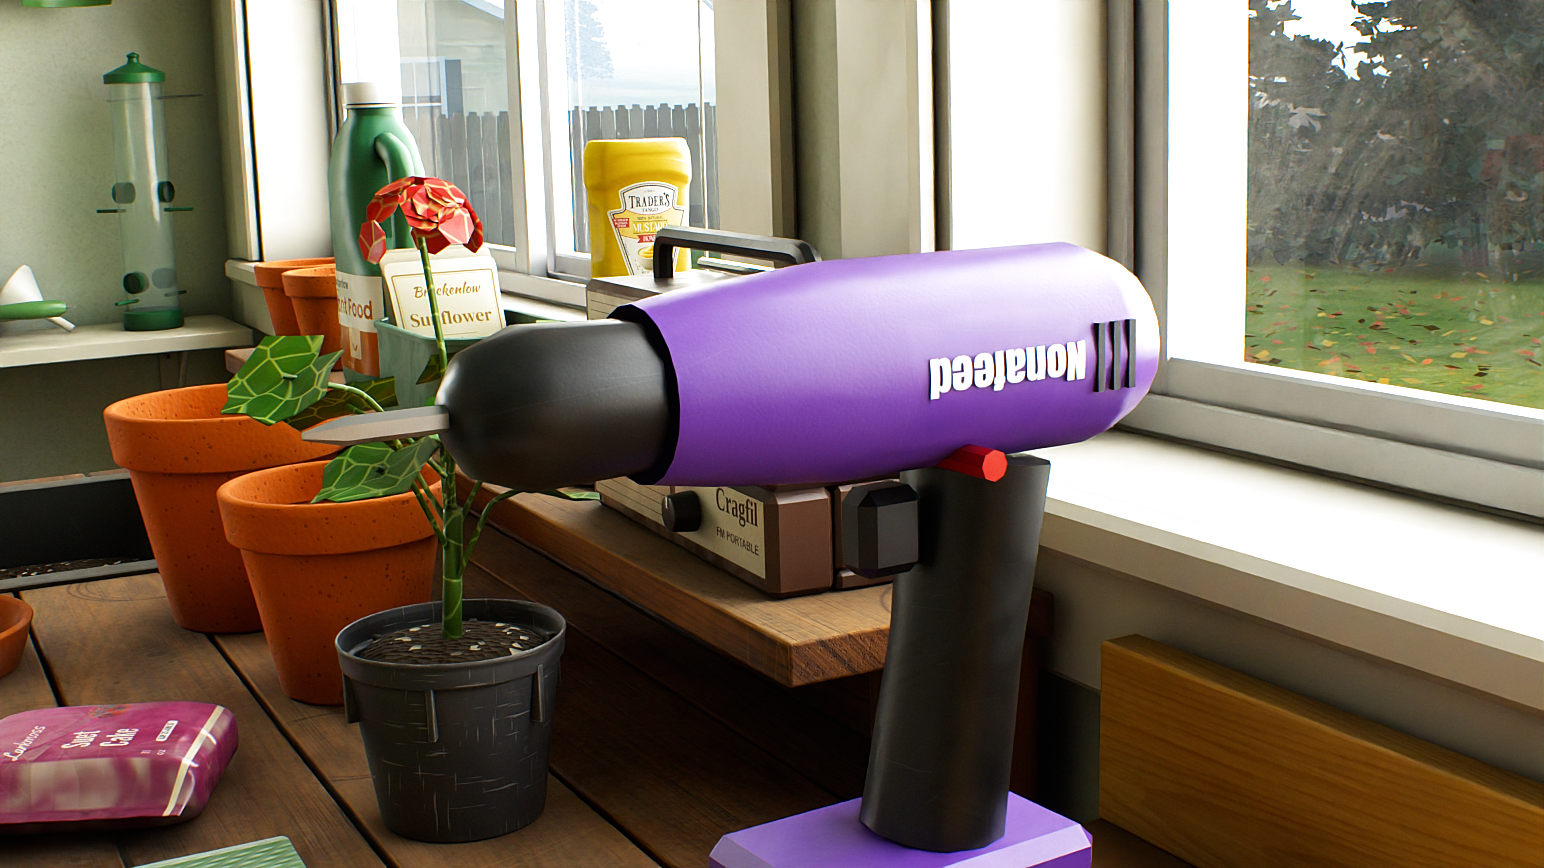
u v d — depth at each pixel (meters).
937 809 0.512
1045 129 0.834
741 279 0.469
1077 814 0.779
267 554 0.896
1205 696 0.633
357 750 0.855
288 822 0.767
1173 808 0.656
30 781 0.744
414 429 0.425
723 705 0.908
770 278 0.469
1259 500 0.711
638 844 0.745
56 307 2.052
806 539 0.735
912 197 0.816
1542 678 0.512
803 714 0.891
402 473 0.687
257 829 0.760
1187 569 0.651
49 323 2.220
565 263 1.594
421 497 0.729
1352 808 0.573
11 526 1.483
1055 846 0.520
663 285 0.856
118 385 2.272
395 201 0.753
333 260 1.595
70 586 1.177
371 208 0.744
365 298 1.287
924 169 0.813
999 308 0.487
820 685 0.889
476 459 0.428
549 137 1.596
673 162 1.165
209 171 2.287
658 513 0.842
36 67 2.165
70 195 2.208
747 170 0.954
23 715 0.812
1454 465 0.685
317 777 0.838
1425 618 0.553
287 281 1.438
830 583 0.743
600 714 0.899
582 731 0.875
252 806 0.786
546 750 0.762
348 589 0.897
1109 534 0.690
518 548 1.251
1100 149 0.851
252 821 0.769
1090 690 0.761
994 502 0.501
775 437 0.454
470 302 1.210
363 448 0.713
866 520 0.498
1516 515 0.665
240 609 1.051
